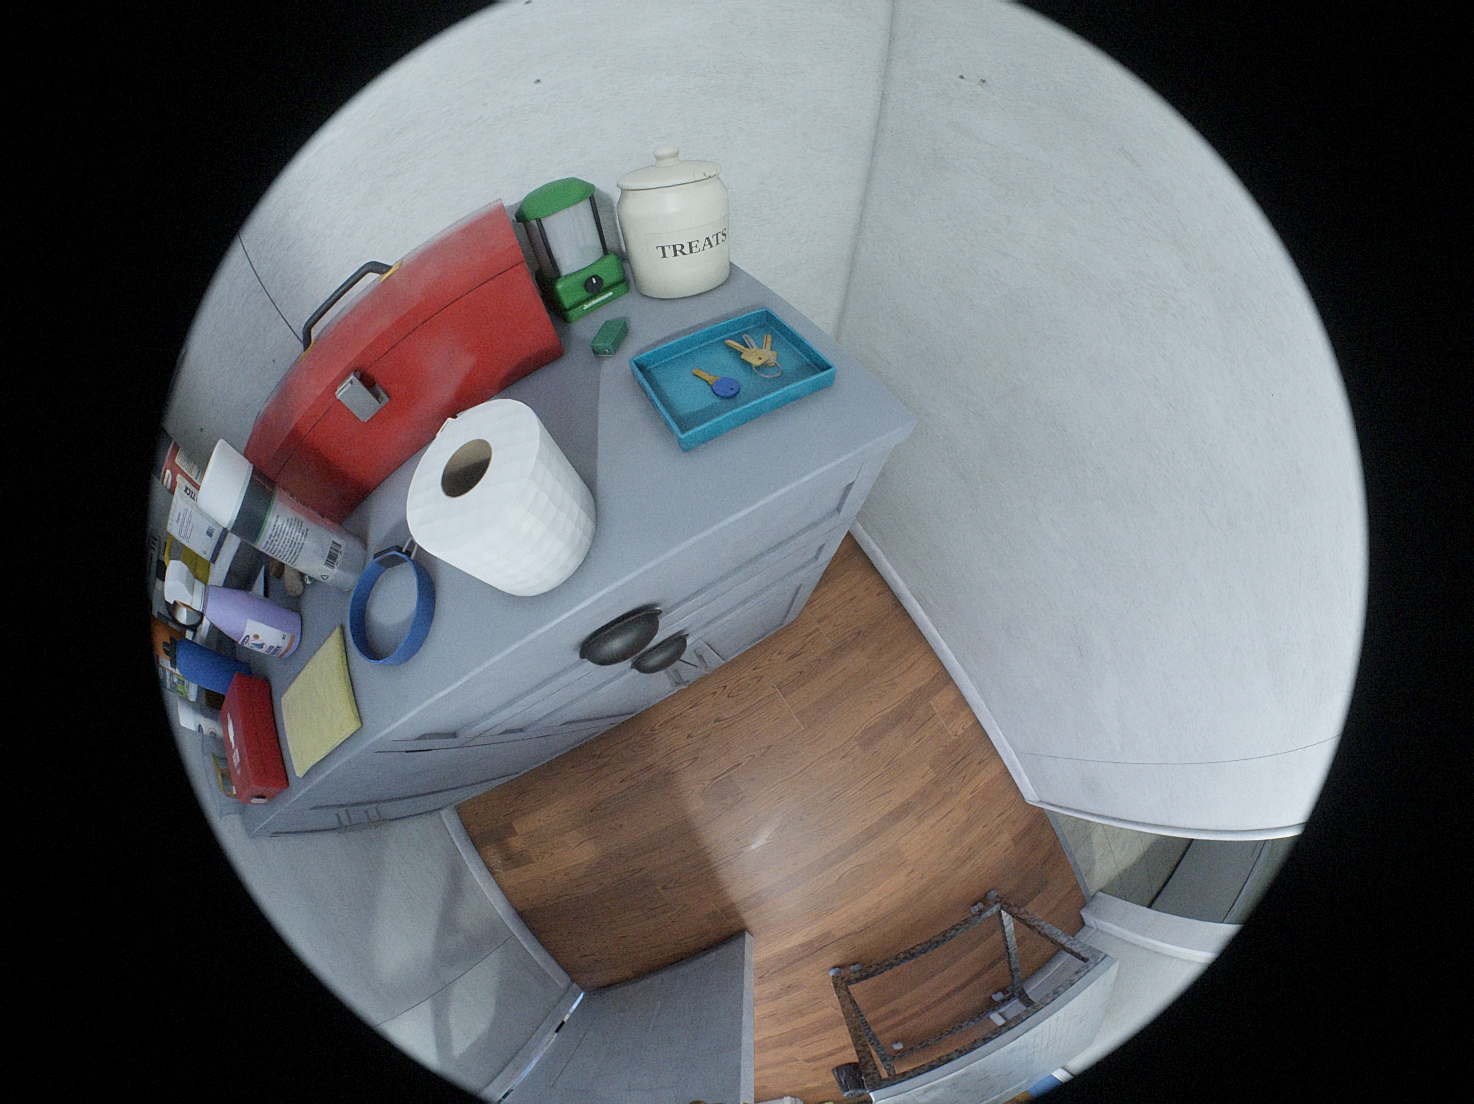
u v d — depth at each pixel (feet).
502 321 0.893
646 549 0.905
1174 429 0.948
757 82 0.785
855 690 4.118
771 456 1.001
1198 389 0.724
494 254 0.685
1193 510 0.989
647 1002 1.985
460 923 1.919
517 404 0.666
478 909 2.356
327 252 0.395
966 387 2.109
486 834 3.257
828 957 2.831
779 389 0.998
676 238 1.011
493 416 0.657
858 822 3.559
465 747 1.331
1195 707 1.124
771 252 1.903
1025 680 2.902
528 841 3.304
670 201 0.877
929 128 0.967
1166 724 1.386
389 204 0.482
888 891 3.194
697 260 1.127
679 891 3.216
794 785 3.735
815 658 4.250
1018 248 1.181
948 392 2.275
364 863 1.358
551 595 0.860
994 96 0.522
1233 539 0.771
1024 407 1.784
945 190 1.251
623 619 1.219
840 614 4.432
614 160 0.972
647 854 3.383
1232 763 0.707
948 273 1.666
